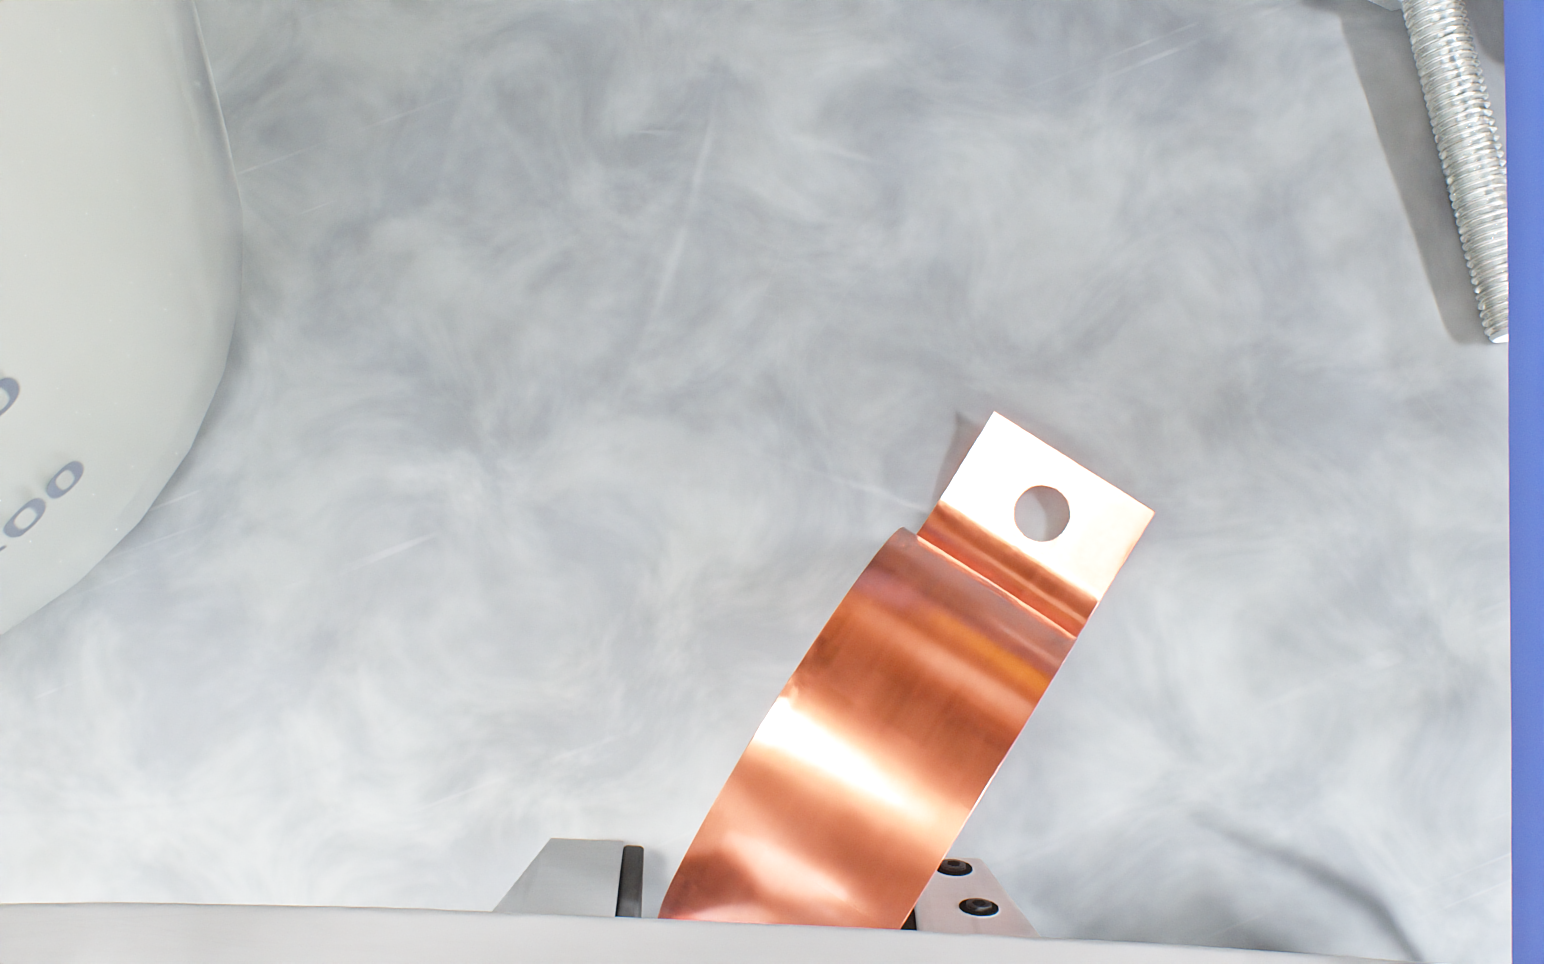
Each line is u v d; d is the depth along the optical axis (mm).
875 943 84
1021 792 269
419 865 267
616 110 290
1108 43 293
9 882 267
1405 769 270
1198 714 272
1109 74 292
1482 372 282
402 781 269
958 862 256
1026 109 291
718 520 277
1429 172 289
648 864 267
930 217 287
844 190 288
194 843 268
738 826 234
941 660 236
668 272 285
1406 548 277
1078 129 290
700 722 271
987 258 286
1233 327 284
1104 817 269
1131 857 268
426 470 279
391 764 270
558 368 282
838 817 231
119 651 273
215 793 269
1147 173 288
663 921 85
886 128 290
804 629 274
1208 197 288
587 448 279
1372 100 291
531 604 275
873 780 231
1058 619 272
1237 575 276
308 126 290
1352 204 288
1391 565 276
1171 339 283
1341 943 265
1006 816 269
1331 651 274
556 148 289
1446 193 288
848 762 232
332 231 286
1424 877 267
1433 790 270
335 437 280
